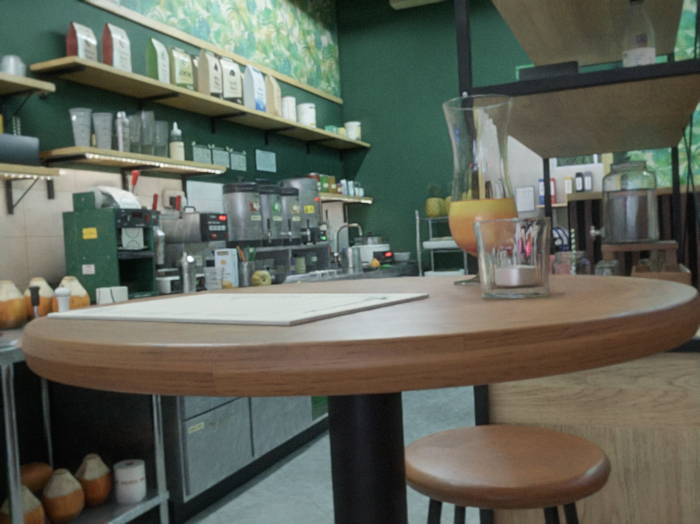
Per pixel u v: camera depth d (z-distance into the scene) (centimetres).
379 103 591.0
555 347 41.1
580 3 179.8
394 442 67.7
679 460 128.6
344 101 603.2
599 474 102.3
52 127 304.2
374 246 560.8
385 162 591.8
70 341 46.4
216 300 69.3
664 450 129.5
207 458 286.2
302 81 535.9
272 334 43.5
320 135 516.2
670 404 128.7
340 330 43.6
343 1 598.5
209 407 288.9
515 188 873.0
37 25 298.2
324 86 573.6
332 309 53.4
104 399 286.5
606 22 197.6
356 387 39.3
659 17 195.2
